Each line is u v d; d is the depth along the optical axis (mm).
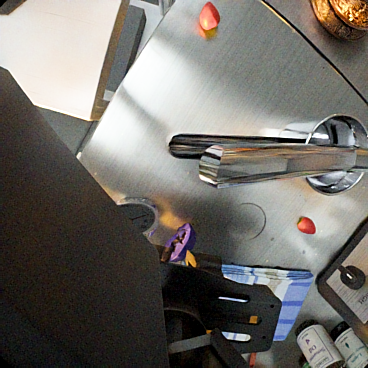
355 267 286
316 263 359
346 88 282
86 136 1102
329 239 347
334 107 288
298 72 273
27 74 333
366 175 321
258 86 274
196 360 88
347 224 343
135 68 258
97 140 278
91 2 312
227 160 97
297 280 333
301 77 275
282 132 287
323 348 328
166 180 299
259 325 145
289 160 127
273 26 255
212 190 308
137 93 266
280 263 352
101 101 392
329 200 327
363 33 250
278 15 252
